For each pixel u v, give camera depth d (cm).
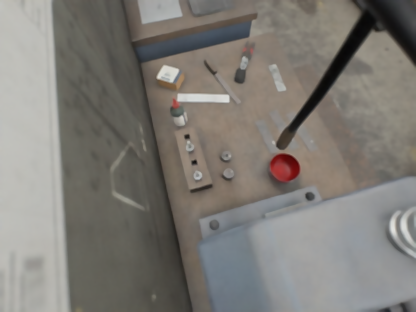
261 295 30.7
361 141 184.7
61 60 31.0
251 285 32.1
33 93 22.7
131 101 70.3
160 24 107.9
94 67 44.0
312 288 28.9
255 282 31.6
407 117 191.5
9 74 20.0
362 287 28.8
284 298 28.9
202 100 102.4
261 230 32.0
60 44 32.0
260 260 31.2
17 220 16.7
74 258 22.1
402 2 23.0
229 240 35.7
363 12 27.2
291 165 86.8
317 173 88.2
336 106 197.9
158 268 49.7
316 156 90.8
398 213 30.6
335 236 31.2
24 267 16.2
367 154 180.3
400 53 217.7
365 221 31.8
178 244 80.2
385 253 30.2
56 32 31.8
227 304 35.6
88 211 27.2
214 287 38.0
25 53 23.2
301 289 28.9
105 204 32.3
